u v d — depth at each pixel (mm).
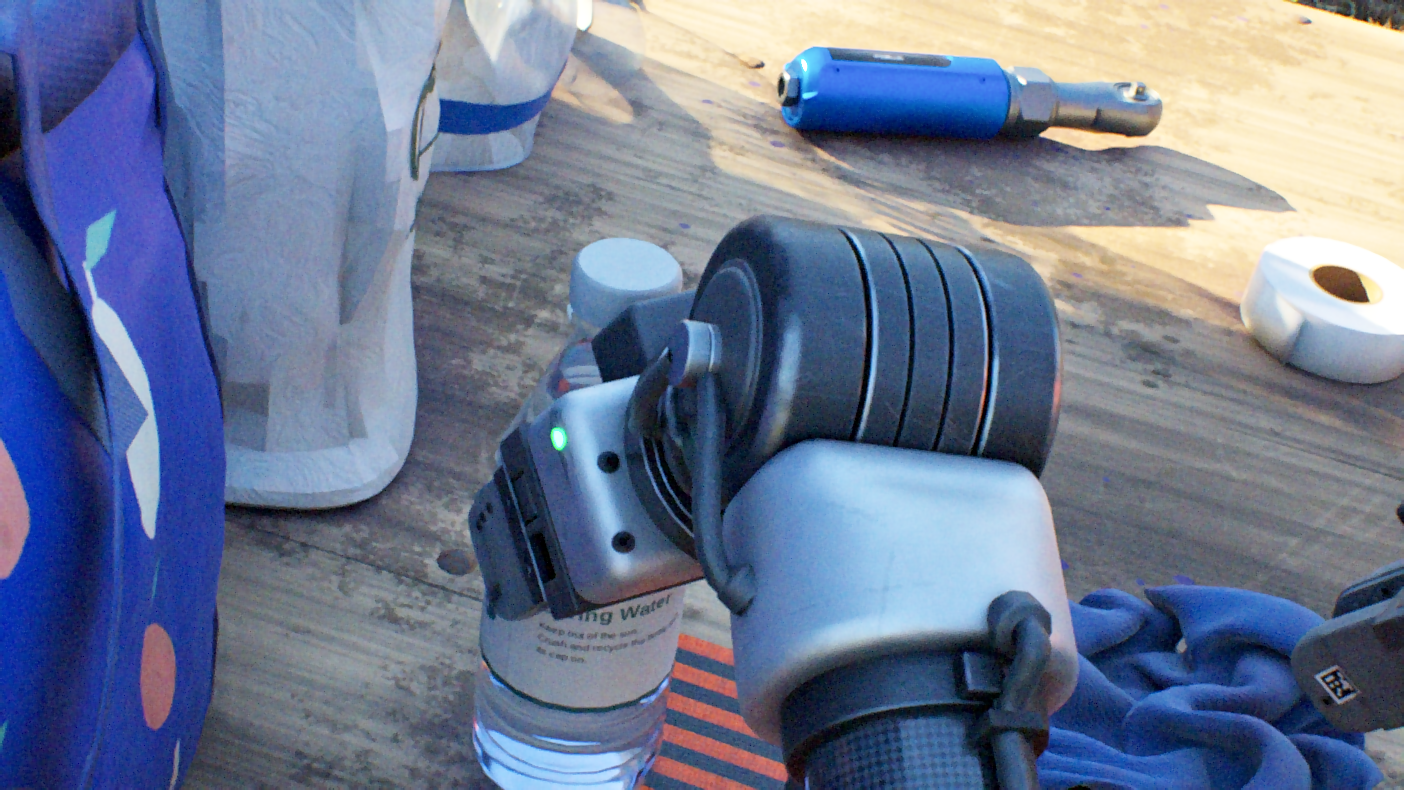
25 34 462
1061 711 777
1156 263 1086
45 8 500
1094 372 992
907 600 423
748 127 1125
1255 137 1227
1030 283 481
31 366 479
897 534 432
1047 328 474
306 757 711
